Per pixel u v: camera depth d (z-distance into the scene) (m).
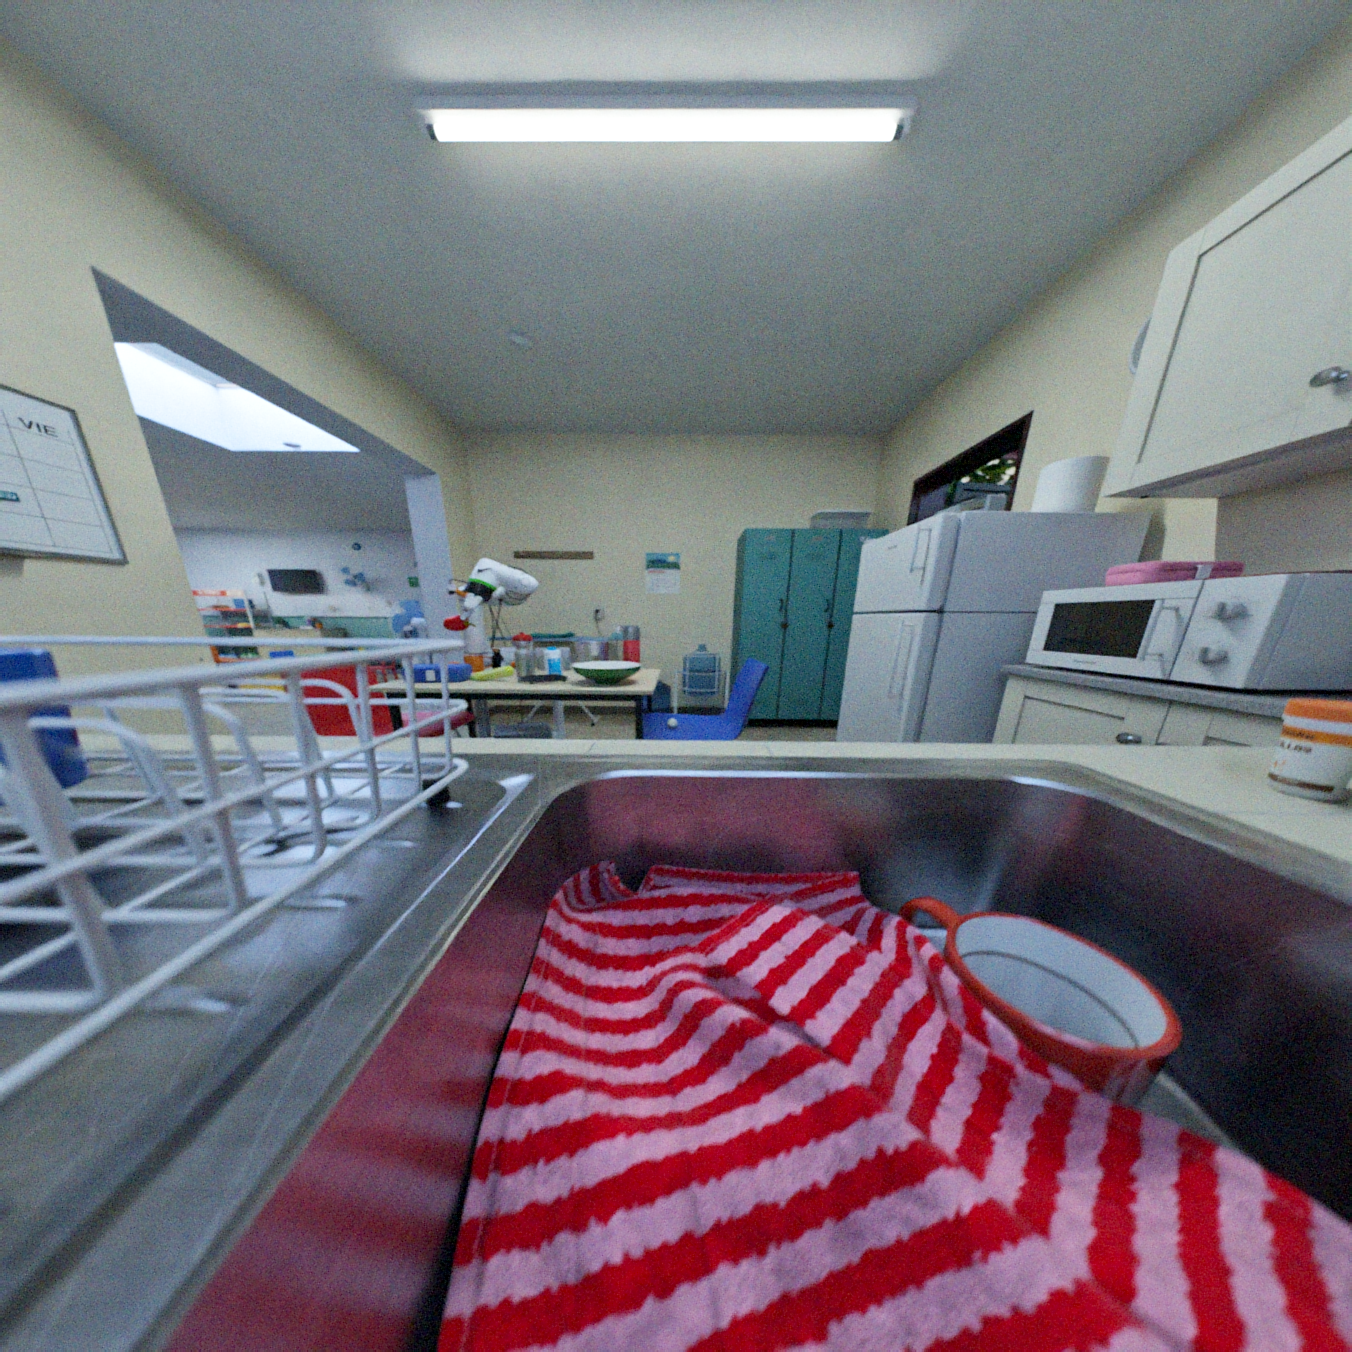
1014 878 0.300
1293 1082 0.176
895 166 1.193
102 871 0.184
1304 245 0.746
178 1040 0.111
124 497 1.158
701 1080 0.172
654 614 3.296
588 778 0.286
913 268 1.537
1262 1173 0.138
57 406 1.021
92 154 1.085
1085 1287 0.112
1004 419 1.825
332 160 1.190
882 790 0.297
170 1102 0.097
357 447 2.242
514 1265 0.123
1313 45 0.936
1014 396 1.773
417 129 1.112
